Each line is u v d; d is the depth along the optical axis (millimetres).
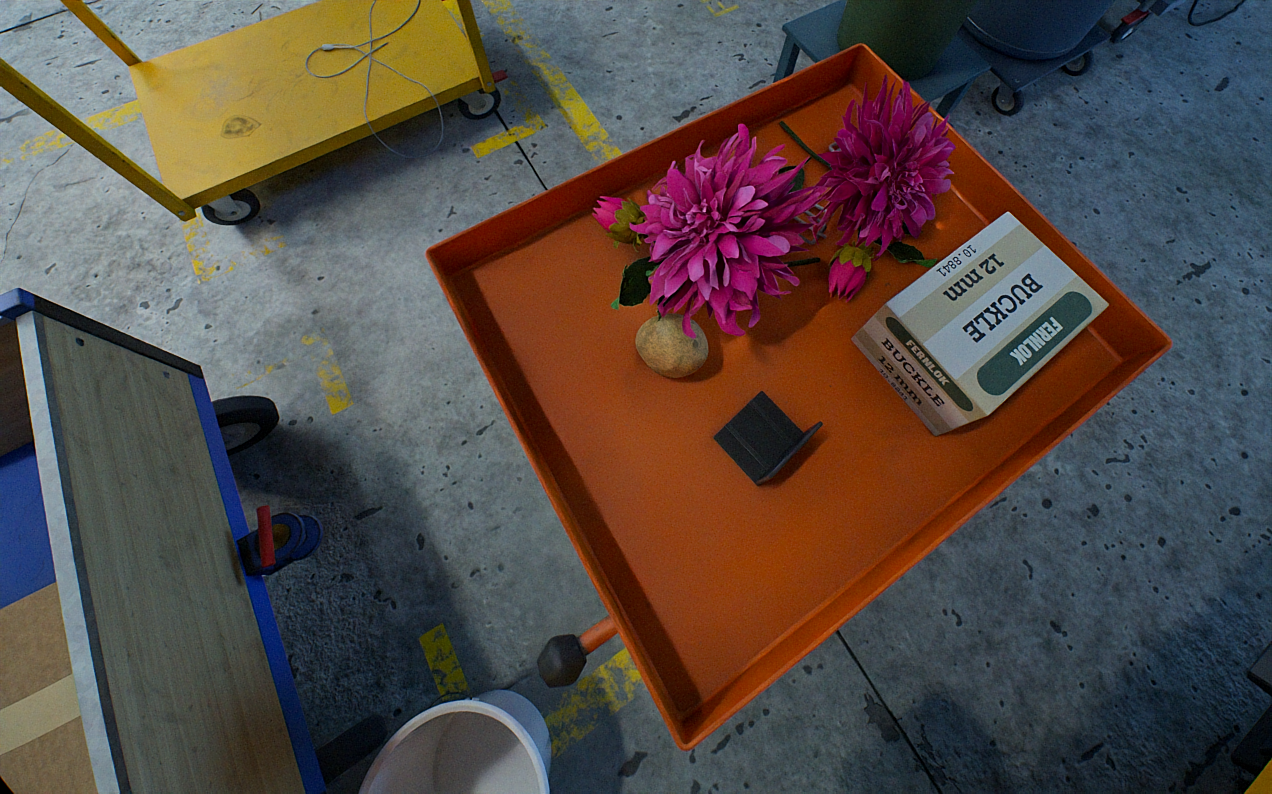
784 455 372
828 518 381
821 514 382
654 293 386
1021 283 386
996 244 399
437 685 1079
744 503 383
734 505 382
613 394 413
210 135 1387
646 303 445
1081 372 433
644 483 387
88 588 630
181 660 698
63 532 643
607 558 365
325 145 1405
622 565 364
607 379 418
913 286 382
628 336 433
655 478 388
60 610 694
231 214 1444
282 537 912
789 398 416
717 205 362
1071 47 1659
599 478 387
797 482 390
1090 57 1785
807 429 407
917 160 429
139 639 659
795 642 329
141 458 811
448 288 416
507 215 428
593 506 379
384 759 826
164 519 792
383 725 981
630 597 356
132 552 713
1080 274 436
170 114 1411
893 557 360
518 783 1016
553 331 432
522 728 847
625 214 415
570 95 1743
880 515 383
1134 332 419
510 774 1021
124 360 884
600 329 434
